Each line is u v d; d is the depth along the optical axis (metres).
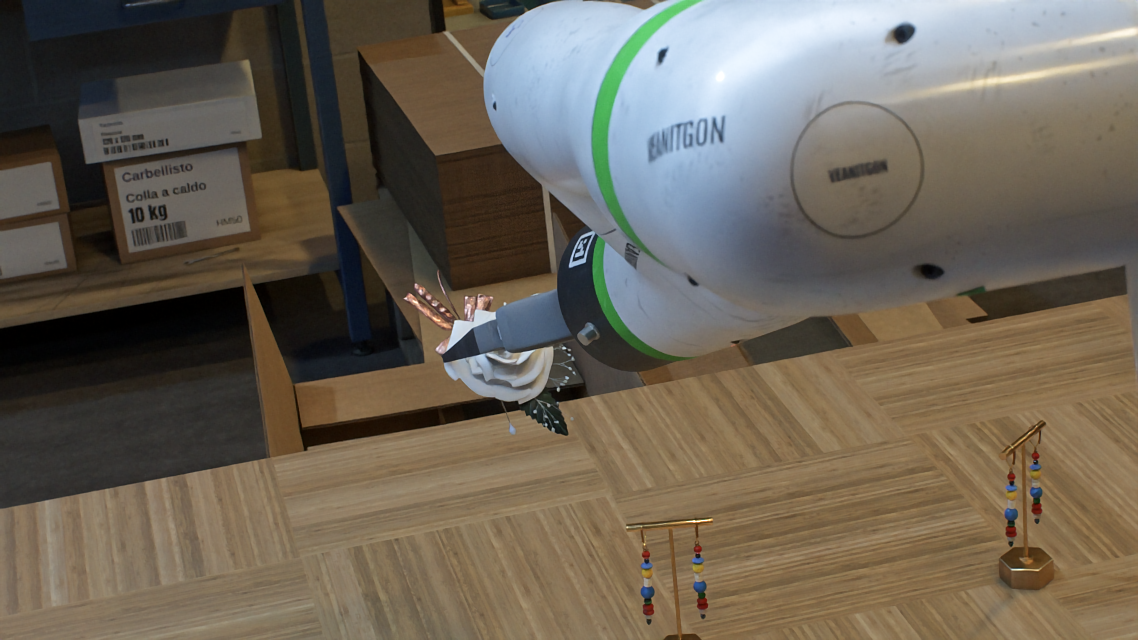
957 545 1.821
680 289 1.292
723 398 2.115
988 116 0.821
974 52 0.826
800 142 0.810
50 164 4.456
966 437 1.994
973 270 0.850
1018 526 1.840
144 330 4.701
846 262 0.828
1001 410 2.037
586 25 1.159
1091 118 0.828
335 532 1.943
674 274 1.284
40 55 4.829
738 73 0.824
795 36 0.827
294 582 1.869
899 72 0.820
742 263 0.832
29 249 4.497
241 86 4.513
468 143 3.762
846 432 2.026
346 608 1.821
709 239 0.832
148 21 4.148
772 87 0.816
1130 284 0.926
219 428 4.222
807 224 0.816
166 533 1.971
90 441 4.224
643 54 0.914
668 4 0.964
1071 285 4.459
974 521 1.854
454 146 3.755
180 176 4.516
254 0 4.179
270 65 4.951
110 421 4.298
